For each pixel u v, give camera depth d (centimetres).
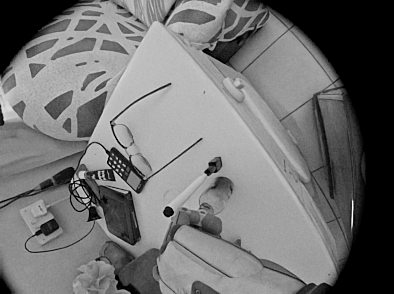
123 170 41.5
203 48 52.5
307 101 80.7
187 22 47.4
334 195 70.6
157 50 27.2
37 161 59.0
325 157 73.4
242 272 7.9
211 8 42.3
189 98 27.6
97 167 49.8
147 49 28.0
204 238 9.7
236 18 45.3
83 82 49.0
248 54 86.8
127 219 46.4
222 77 34.4
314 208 34.0
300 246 26.5
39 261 53.1
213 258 8.8
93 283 35.0
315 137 84.6
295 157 44.5
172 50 25.9
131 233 48.1
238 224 31.6
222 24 46.6
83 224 68.9
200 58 30.6
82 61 50.0
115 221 50.4
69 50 49.7
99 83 50.6
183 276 9.6
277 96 87.6
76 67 48.9
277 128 46.7
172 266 10.2
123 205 44.8
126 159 40.6
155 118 32.6
